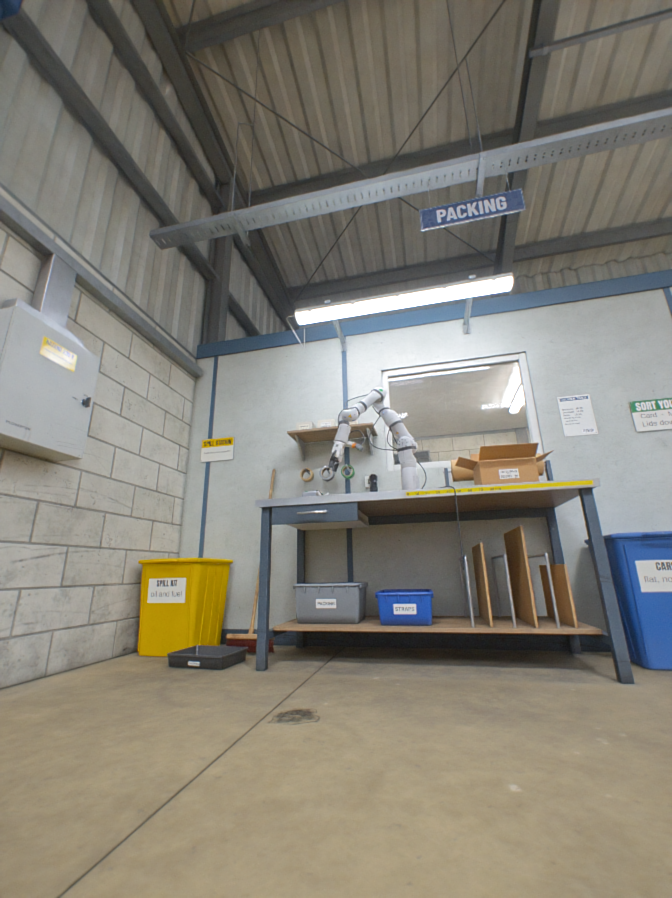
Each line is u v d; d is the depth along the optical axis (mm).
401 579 2711
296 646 2663
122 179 3199
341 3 3818
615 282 2936
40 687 1825
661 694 1541
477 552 2272
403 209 5610
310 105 4529
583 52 4091
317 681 1827
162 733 1263
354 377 3237
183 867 682
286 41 4055
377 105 4541
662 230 5684
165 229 2956
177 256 3876
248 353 3554
